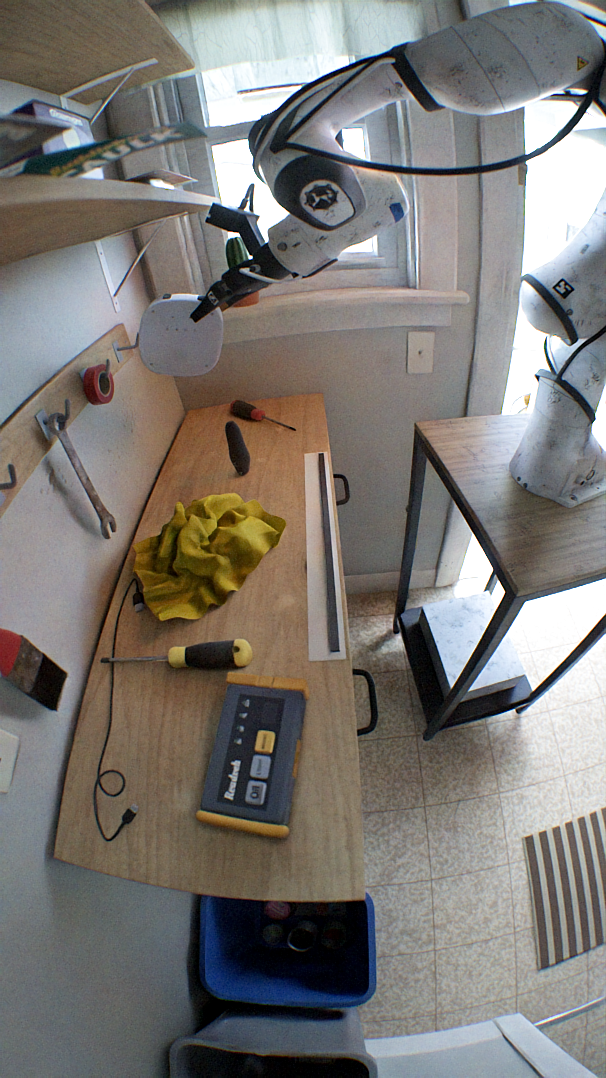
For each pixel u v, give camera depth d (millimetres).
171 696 429
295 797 337
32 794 312
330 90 224
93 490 493
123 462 647
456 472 660
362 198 308
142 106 387
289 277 758
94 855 291
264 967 558
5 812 263
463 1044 325
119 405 632
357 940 677
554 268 336
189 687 436
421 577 1499
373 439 1048
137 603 525
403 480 1156
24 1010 116
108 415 594
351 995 407
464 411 971
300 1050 235
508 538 541
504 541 538
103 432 579
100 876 366
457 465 674
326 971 535
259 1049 236
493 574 1234
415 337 819
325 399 958
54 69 174
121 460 639
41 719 367
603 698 1079
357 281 763
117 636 496
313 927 713
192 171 558
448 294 704
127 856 293
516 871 761
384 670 1328
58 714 400
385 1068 287
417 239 639
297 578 534
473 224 603
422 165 509
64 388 443
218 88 1244
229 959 547
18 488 361
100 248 507
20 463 364
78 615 482
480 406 937
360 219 344
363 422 1008
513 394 2636
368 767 1095
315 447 750
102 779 356
